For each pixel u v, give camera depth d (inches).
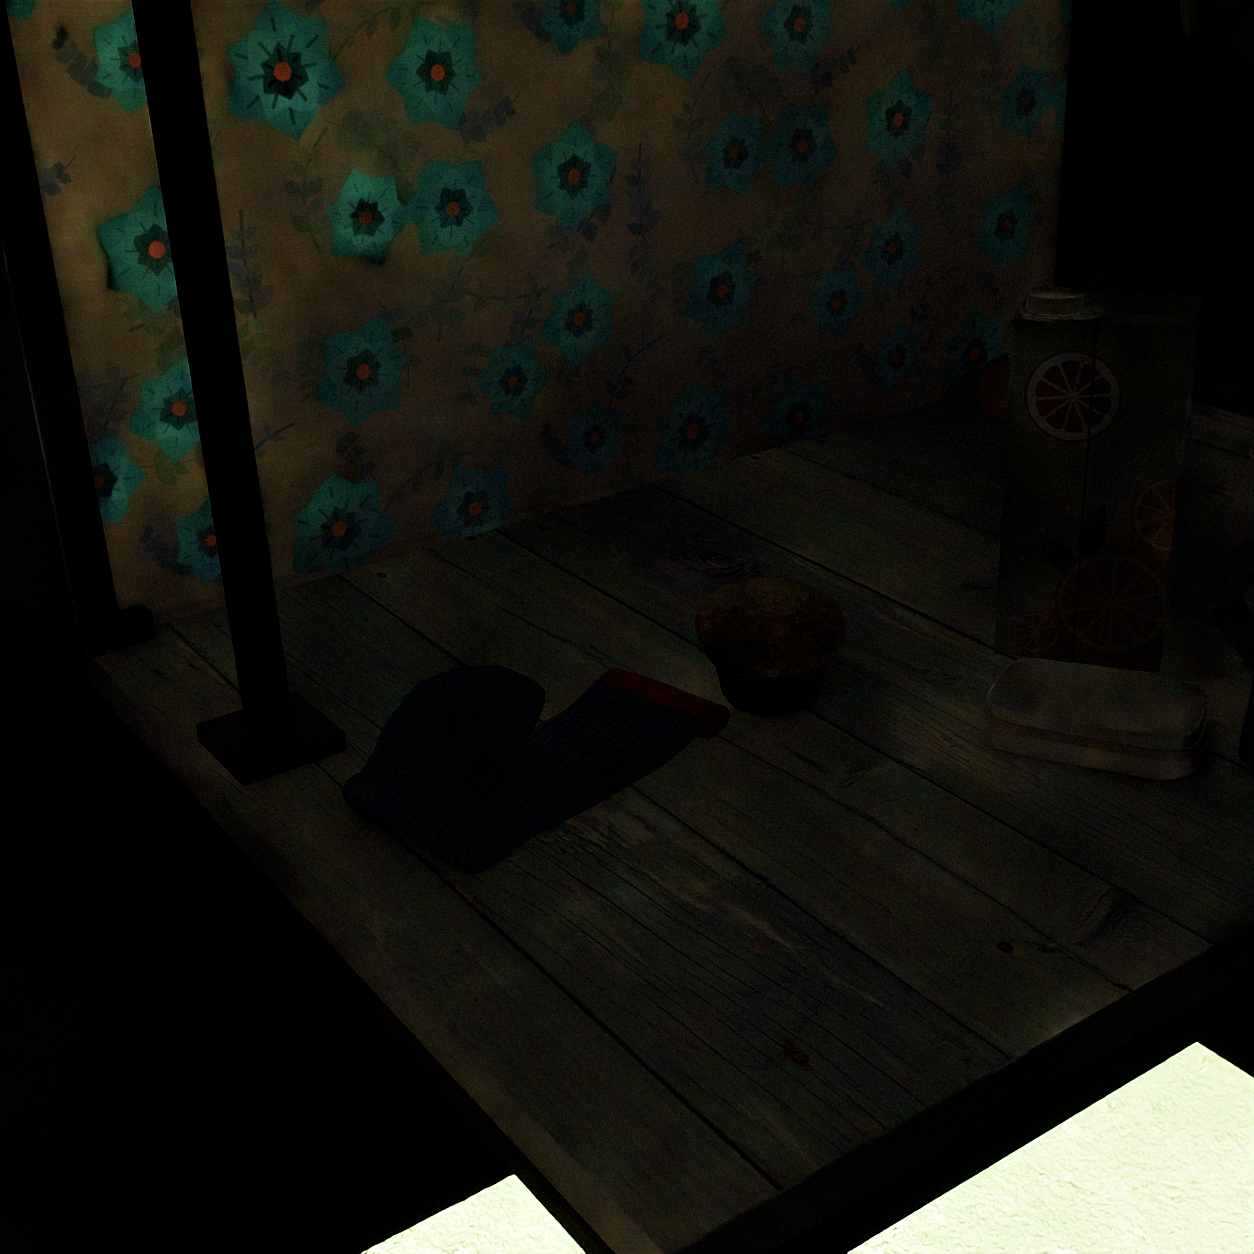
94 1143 53.74
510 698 37.05
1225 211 70.42
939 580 42.02
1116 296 36.09
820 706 36.47
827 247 49.65
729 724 35.93
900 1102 25.35
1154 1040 29.36
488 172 42.56
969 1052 26.28
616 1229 24.01
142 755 40.49
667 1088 25.84
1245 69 38.22
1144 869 30.50
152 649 40.40
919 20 48.76
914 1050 26.38
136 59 36.82
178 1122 55.34
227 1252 48.32
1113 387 34.83
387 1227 62.33
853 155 49.05
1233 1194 62.22
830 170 48.75
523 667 38.72
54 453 37.93
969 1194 62.77
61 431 37.83
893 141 49.73
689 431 49.03
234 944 43.75
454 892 30.77
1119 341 34.41
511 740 35.09
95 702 48.72
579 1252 61.06
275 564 42.85
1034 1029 26.70
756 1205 23.69
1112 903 29.62
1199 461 48.57
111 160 37.23
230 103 38.30
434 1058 29.74
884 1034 26.75
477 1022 27.44
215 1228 57.71
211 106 38.08
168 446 40.19
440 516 45.17
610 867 31.28
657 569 43.35
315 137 39.70
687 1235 23.18
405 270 42.17
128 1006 52.77
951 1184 27.05
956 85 50.38
